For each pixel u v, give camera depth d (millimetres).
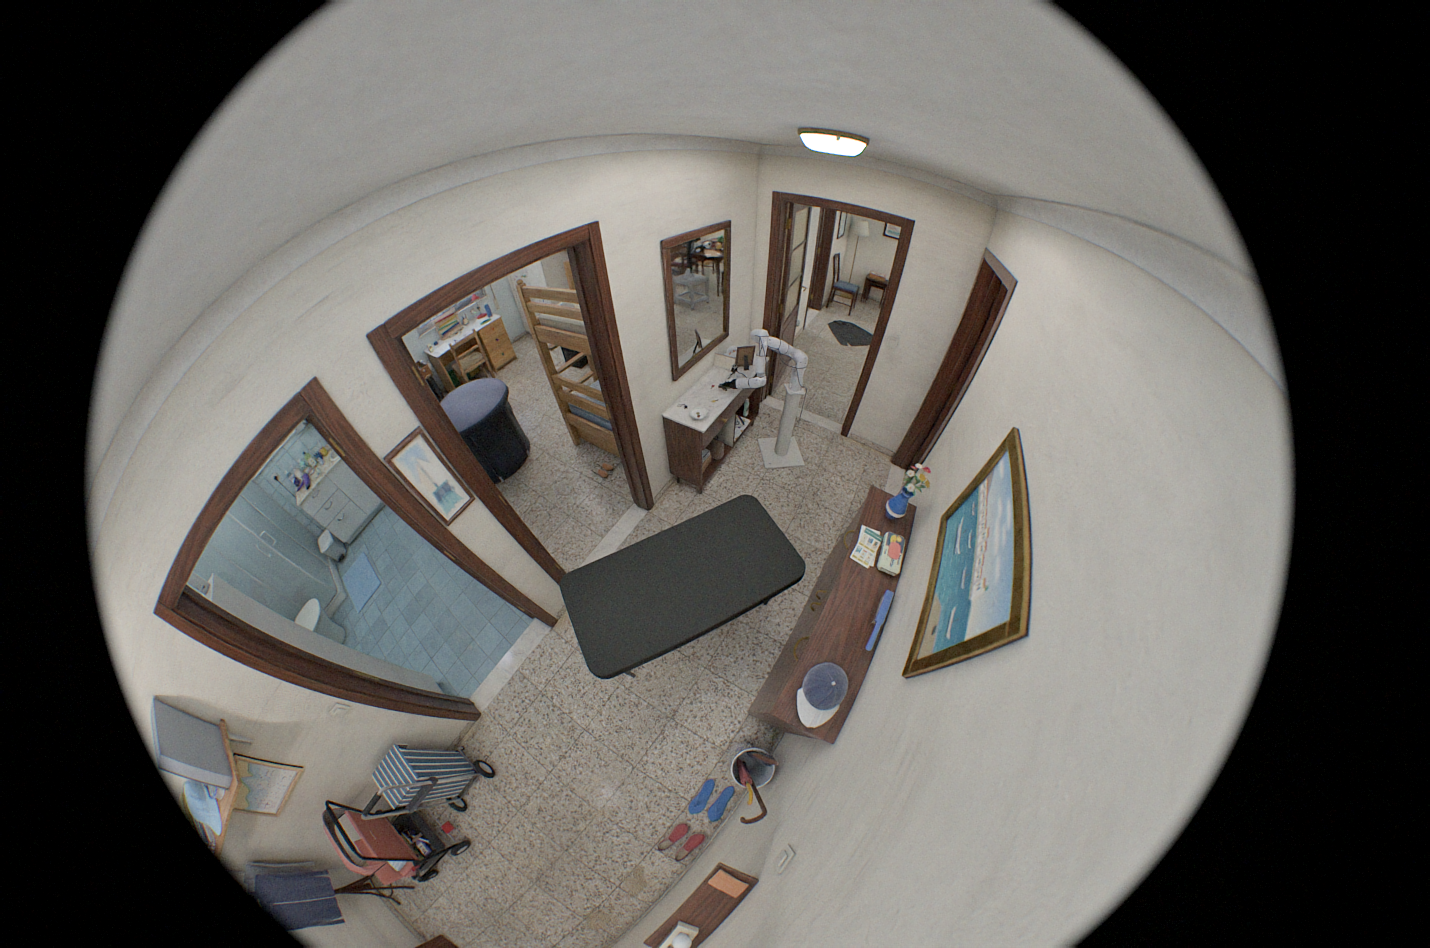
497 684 1925
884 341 2339
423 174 498
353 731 865
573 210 1033
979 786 284
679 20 111
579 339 2080
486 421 2559
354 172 224
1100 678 187
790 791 994
